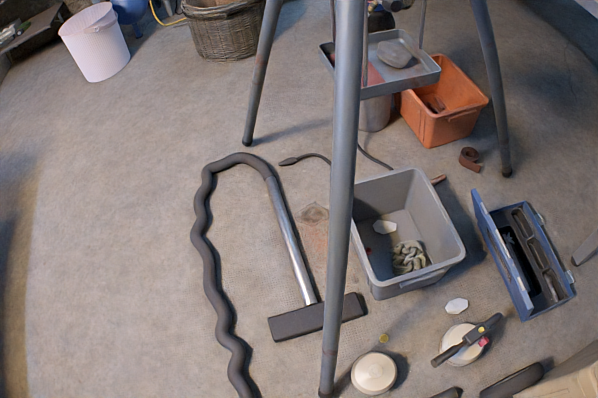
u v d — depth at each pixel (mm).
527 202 1102
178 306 1021
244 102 1484
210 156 1335
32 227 1234
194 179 1281
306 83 1515
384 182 1011
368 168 1238
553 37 1651
